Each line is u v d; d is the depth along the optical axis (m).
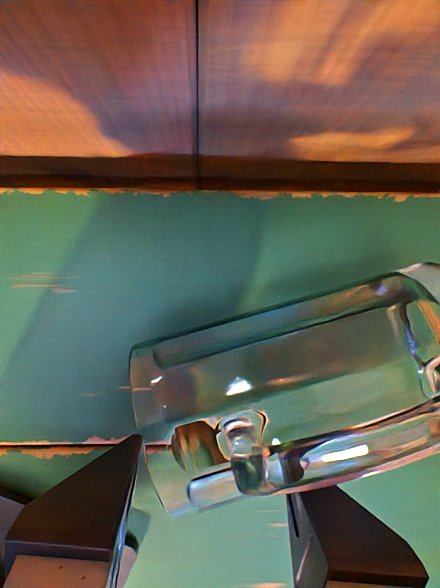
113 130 0.216
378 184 0.334
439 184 0.333
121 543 0.128
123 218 0.251
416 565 0.114
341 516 0.131
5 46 0.138
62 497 0.122
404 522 0.266
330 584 0.110
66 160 0.272
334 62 0.146
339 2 0.115
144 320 0.254
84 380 0.254
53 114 0.195
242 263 0.255
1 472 0.254
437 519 0.267
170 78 0.159
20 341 0.252
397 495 0.266
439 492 0.267
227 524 0.262
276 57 0.143
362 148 0.242
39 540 0.106
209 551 0.262
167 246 0.253
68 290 0.252
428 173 0.299
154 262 0.253
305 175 0.307
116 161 0.274
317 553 0.120
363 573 0.111
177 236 0.253
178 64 0.149
